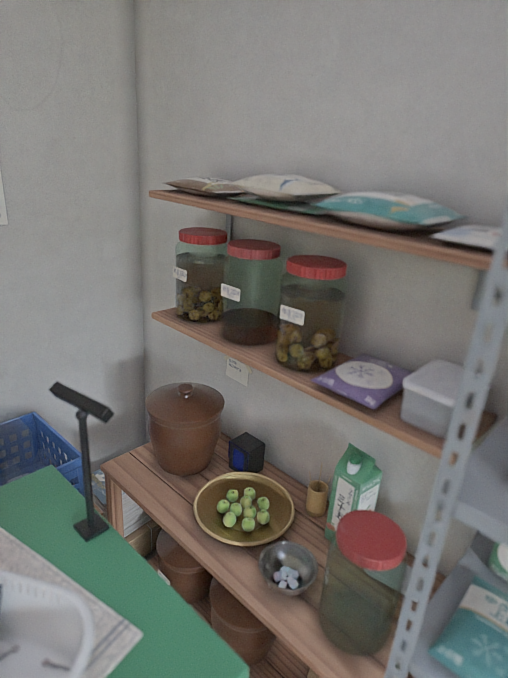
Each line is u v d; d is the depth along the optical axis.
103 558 1.054
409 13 1.006
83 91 1.575
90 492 1.080
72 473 1.534
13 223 1.546
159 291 1.900
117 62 1.626
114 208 1.784
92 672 0.830
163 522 1.376
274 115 1.308
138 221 1.875
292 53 1.223
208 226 1.604
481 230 0.859
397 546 0.996
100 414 0.942
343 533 1.019
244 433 1.628
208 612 1.723
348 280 1.267
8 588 0.841
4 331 1.633
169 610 0.949
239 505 1.402
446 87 0.989
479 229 0.866
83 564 1.037
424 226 0.902
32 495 1.219
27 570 1.010
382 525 1.048
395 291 1.179
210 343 1.357
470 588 0.966
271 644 1.524
